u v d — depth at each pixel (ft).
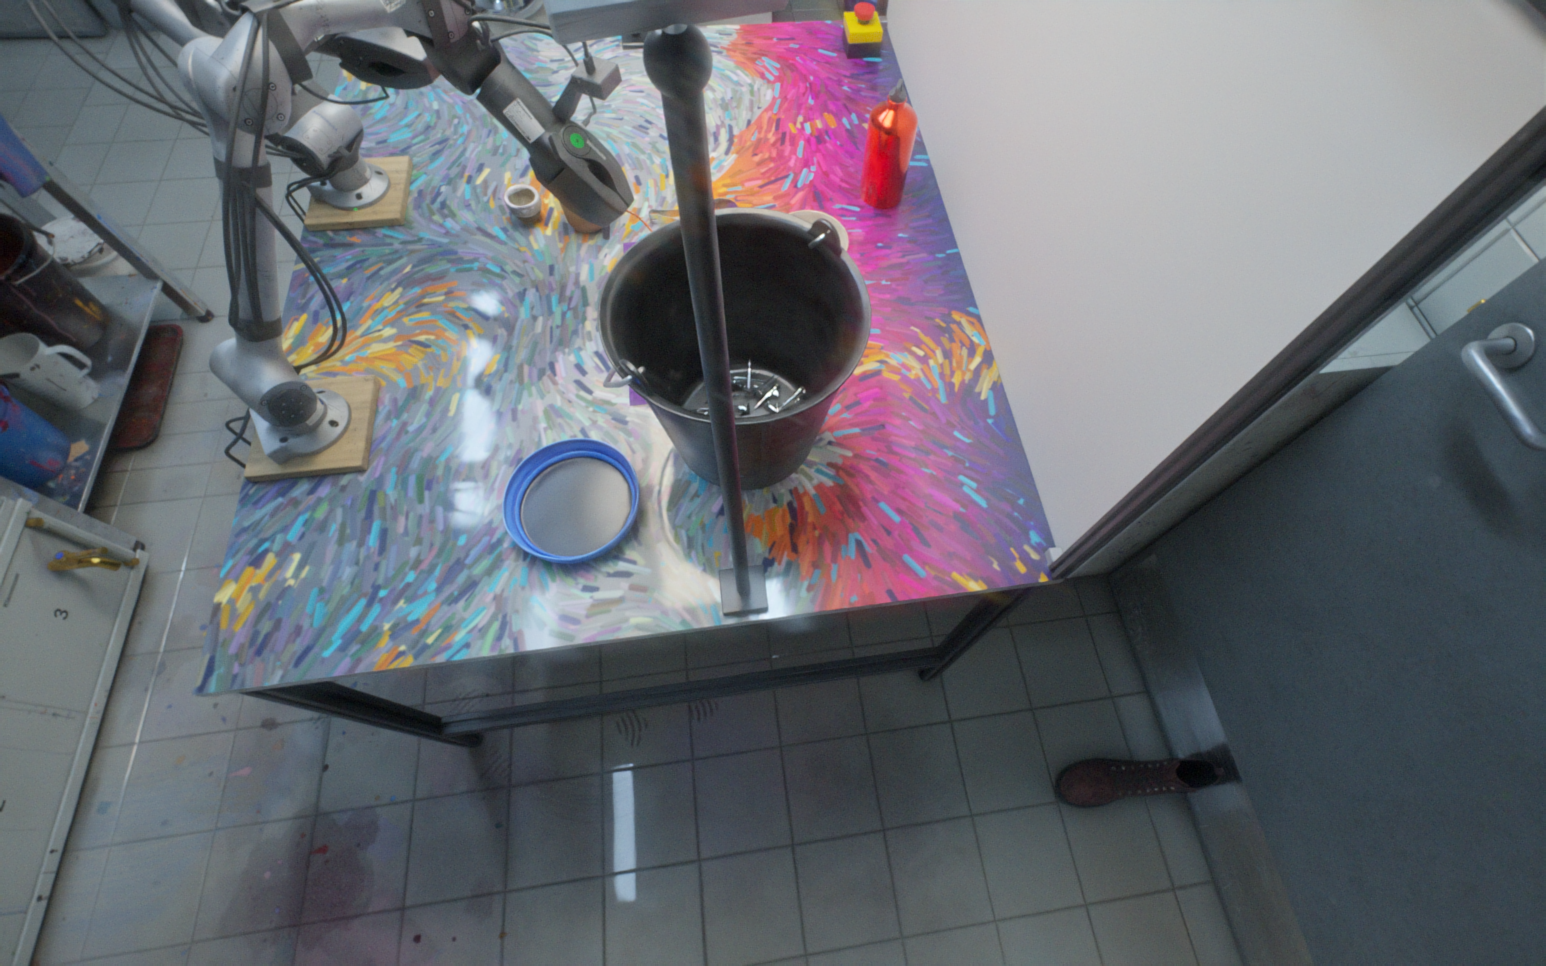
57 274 5.338
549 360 3.445
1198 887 4.818
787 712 5.217
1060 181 2.722
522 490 3.086
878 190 3.911
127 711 5.013
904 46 4.472
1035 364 3.116
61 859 4.591
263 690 2.880
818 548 3.062
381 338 3.459
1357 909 3.632
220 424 6.087
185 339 6.469
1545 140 1.100
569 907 4.599
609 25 0.803
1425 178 1.351
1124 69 2.245
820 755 5.092
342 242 3.726
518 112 2.802
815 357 3.135
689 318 3.072
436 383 3.355
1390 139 1.411
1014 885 4.773
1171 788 4.542
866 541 3.087
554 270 3.706
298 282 3.592
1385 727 3.354
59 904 4.481
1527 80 1.169
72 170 7.359
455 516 3.052
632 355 2.707
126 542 5.400
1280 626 3.950
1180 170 2.036
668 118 0.949
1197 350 2.050
